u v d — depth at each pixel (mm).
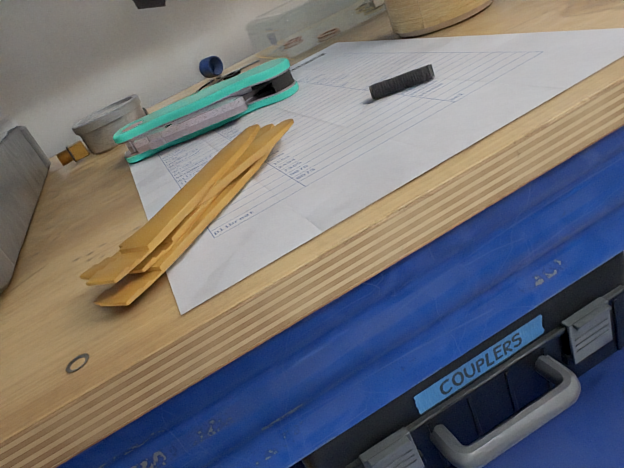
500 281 198
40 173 444
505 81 208
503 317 201
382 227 158
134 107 452
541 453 441
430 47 301
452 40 294
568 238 202
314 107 294
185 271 180
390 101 246
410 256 173
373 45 371
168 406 161
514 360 425
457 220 167
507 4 316
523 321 419
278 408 177
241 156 229
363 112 249
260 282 154
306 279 155
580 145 175
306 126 268
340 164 205
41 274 243
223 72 584
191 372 152
